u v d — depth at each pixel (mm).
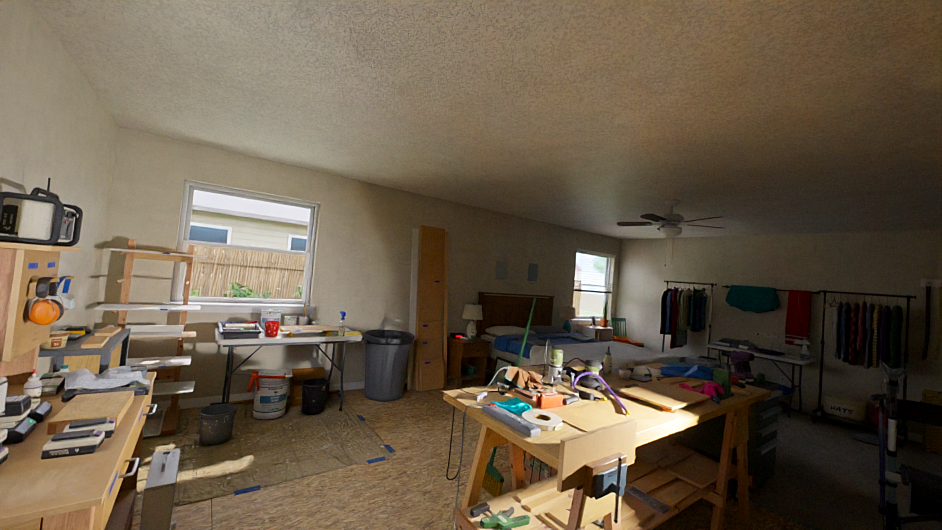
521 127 2393
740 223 4835
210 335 3480
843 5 1205
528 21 1407
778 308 5304
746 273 5657
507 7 1344
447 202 4995
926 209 3449
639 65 1622
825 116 1919
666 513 1880
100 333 2141
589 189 3789
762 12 1264
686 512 2441
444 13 1404
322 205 4049
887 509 2088
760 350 4974
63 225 1585
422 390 4375
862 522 2502
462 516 1738
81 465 1065
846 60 1471
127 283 3002
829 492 2867
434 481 2545
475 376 4779
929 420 2008
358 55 1735
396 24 1491
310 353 4005
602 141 2507
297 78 2006
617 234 6798
